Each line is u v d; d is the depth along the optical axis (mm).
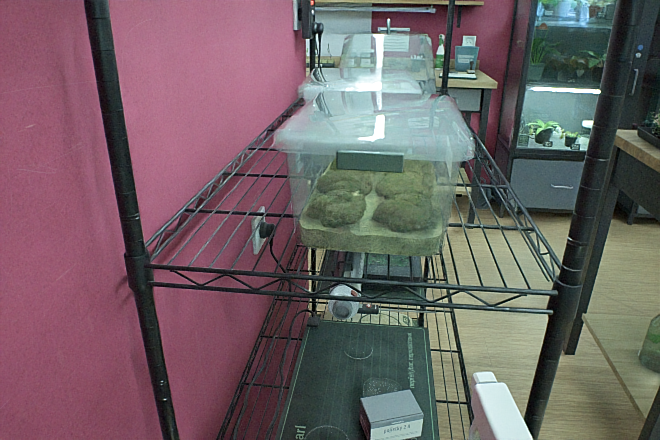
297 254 1615
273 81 1141
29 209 365
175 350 659
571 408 1628
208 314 785
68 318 421
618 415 1593
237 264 933
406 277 1173
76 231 427
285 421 817
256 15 962
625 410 1613
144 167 546
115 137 420
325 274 1277
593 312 2160
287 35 1264
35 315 378
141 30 518
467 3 2887
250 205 1003
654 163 1286
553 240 2849
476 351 1914
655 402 1239
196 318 732
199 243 729
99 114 451
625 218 3165
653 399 1363
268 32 1065
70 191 415
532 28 2660
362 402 793
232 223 888
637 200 1423
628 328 1683
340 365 950
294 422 815
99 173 458
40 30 363
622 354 1552
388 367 945
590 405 1639
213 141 764
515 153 2972
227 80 813
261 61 1022
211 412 821
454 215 3187
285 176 731
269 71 1096
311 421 818
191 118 671
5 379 347
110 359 493
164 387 539
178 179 641
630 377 1451
